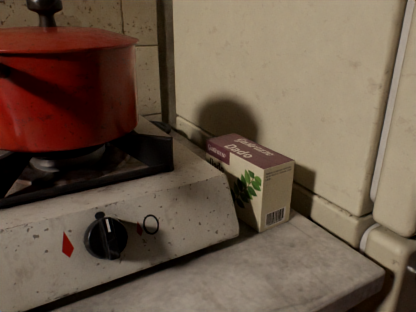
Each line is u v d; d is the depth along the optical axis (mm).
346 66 418
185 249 385
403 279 422
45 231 325
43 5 372
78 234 337
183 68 767
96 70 354
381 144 412
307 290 363
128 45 378
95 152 432
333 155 460
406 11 360
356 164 432
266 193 434
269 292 359
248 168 441
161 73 832
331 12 421
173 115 884
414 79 354
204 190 404
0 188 349
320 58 448
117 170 424
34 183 387
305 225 469
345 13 405
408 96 362
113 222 337
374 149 416
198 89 728
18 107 339
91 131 371
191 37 712
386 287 430
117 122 392
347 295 365
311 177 501
